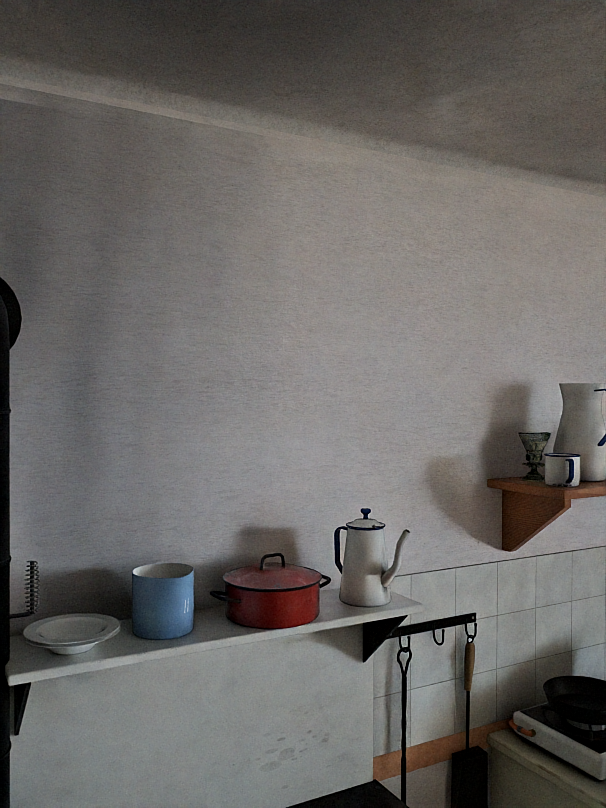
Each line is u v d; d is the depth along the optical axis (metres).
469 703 1.912
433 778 1.894
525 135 1.706
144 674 1.476
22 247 1.388
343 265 1.740
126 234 1.485
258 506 1.638
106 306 1.467
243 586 1.417
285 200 1.662
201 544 1.573
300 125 1.629
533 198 2.040
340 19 1.184
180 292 1.542
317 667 1.675
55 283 1.418
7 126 1.372
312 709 1.670
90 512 1.456
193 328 1.558
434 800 1.897
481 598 1.957
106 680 1.438
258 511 1.638
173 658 1.505
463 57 1.315
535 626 2.058
